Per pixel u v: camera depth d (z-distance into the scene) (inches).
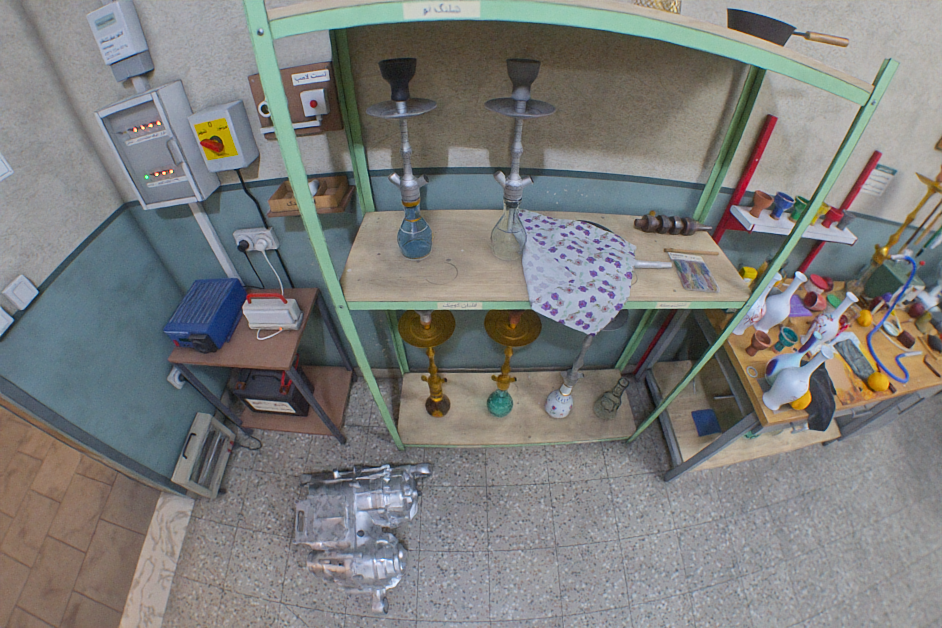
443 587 46.53
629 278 34.09
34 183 24.80
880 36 21.40
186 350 44.46
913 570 34.20
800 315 45.10
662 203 43.14
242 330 47.45
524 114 25.62
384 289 33.13
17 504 42.75
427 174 40.93
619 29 15.80
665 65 29.86
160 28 24.34
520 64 22.18
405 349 67.73
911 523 40.42
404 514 47.76
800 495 50.98
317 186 39.10
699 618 39.44
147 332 46.14
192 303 45.18
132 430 40.96
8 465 48.13
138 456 41.30
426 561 49.46
